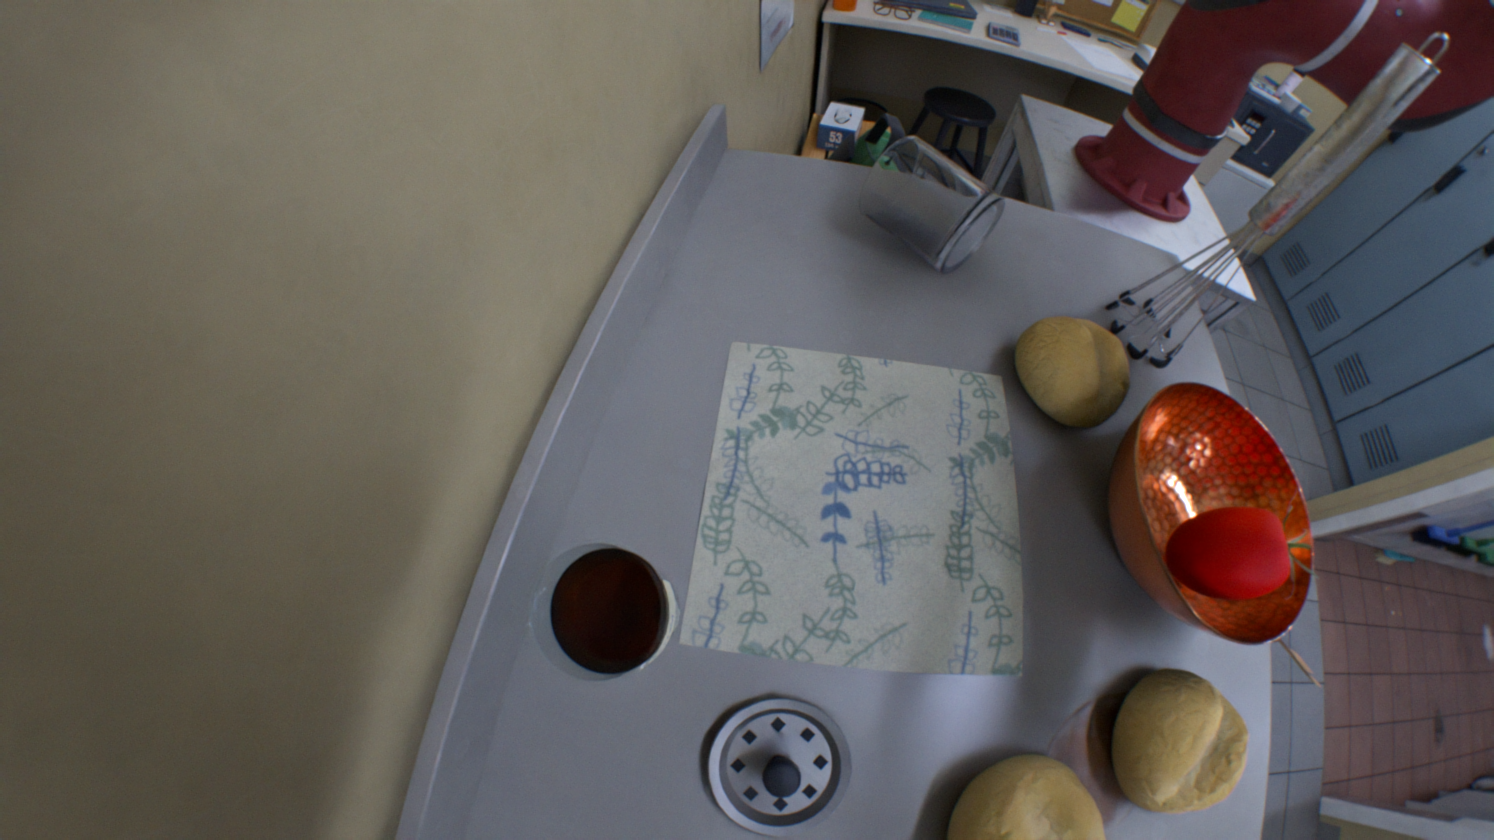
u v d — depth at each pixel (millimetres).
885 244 332
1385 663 649
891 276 317
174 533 67
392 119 105
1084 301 301
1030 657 198
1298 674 739
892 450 255
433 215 135
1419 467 546
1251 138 851
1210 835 131
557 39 162
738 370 285
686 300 315
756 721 195
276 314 89
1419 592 703
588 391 247
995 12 1041
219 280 71
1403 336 693
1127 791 145
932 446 255
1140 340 282
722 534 240
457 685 166
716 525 242
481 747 184
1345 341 949
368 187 106
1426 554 715
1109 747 169
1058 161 478
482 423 194
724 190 372
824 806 170
